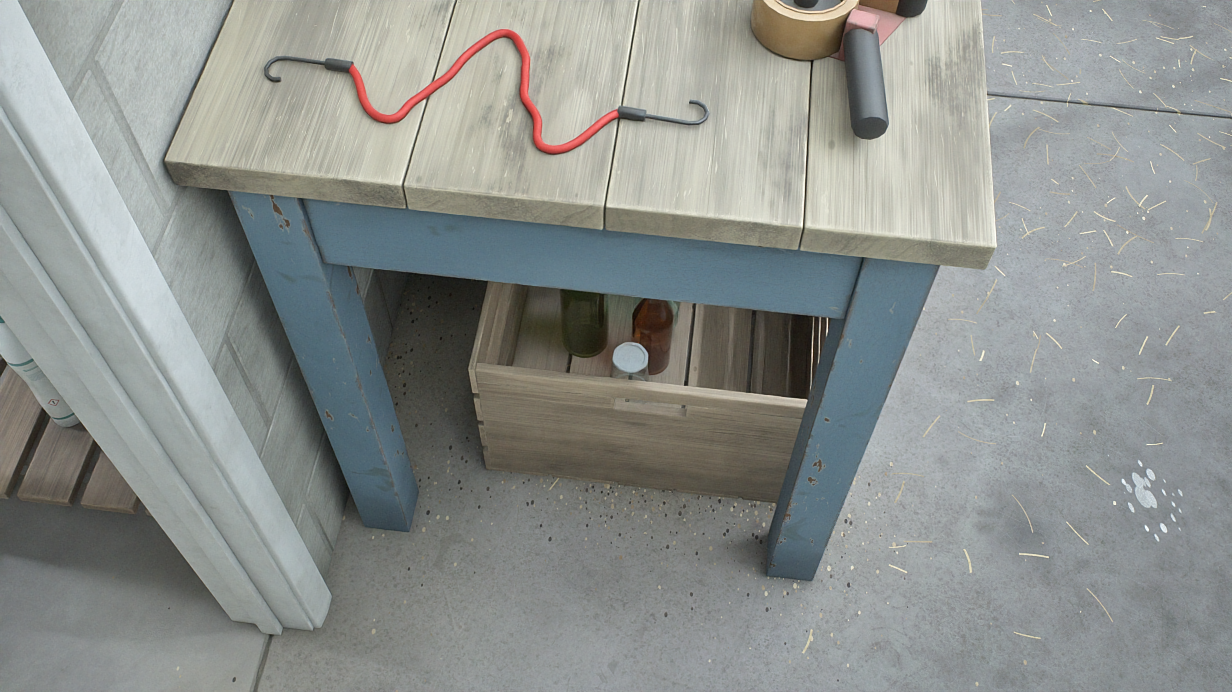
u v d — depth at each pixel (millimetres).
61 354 1096
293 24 1155
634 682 1671
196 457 1251
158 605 1724
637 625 1716
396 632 1706
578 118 1091
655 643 1702
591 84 1115
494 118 1090
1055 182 2183
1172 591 1753
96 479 1659
